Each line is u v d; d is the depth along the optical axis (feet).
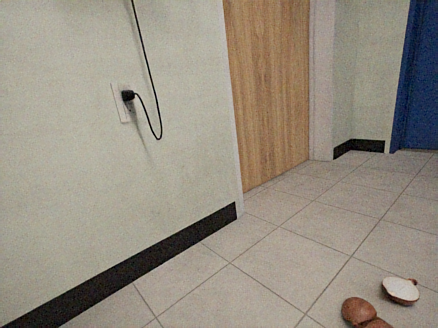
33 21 1.778
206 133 3.047
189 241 3.167
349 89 5.638
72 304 2.312
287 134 5.157
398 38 4.926
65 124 2.020
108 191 2.360
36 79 1.844
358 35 5.419
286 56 4.652
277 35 4.367
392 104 5.344
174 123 2.716
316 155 5.828
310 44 5.056
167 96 2.598
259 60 4.173
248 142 4.369
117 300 2.480
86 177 2.203
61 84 1.953
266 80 4.390
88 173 2.208
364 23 5.270
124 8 2.162
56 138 1.995
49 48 1.864
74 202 2.173
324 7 4.674
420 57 5.143
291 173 5.285
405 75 5.068
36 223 2.010
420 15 4.885
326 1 4.617
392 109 5.374
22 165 1.880
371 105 5.658
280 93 4.737
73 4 1.915
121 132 2.341
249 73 4.069
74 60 1.982
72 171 2.118
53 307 2.205
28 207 1.954
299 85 5.126
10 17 1.697
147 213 2.692
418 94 5.352
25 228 1.966
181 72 2.657
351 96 5.785
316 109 5.453
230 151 3.390
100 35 2.074
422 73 5.196
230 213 3.609
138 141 2.473
